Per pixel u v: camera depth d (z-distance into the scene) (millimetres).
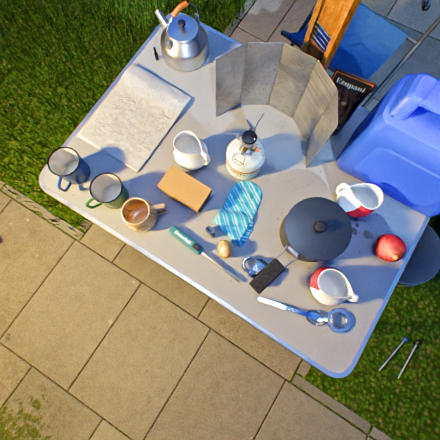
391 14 1841
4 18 1855
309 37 735
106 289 1510
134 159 910
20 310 1494
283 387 1409
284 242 819
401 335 1453
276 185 895
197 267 845
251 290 830
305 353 795
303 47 770
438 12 1834
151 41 1004
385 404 1391
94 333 1467
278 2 1870
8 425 1389
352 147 791
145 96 947
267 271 753
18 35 1796
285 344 800
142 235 866
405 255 847
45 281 1522
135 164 907
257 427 1375
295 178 899
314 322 808
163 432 1374
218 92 836
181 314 1481
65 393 1412
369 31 1345
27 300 1503
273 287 831
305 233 764
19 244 1563
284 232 795
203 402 1399
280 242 858
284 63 771
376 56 1331
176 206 884
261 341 1452
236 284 834
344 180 896
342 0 611
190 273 841
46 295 1507
